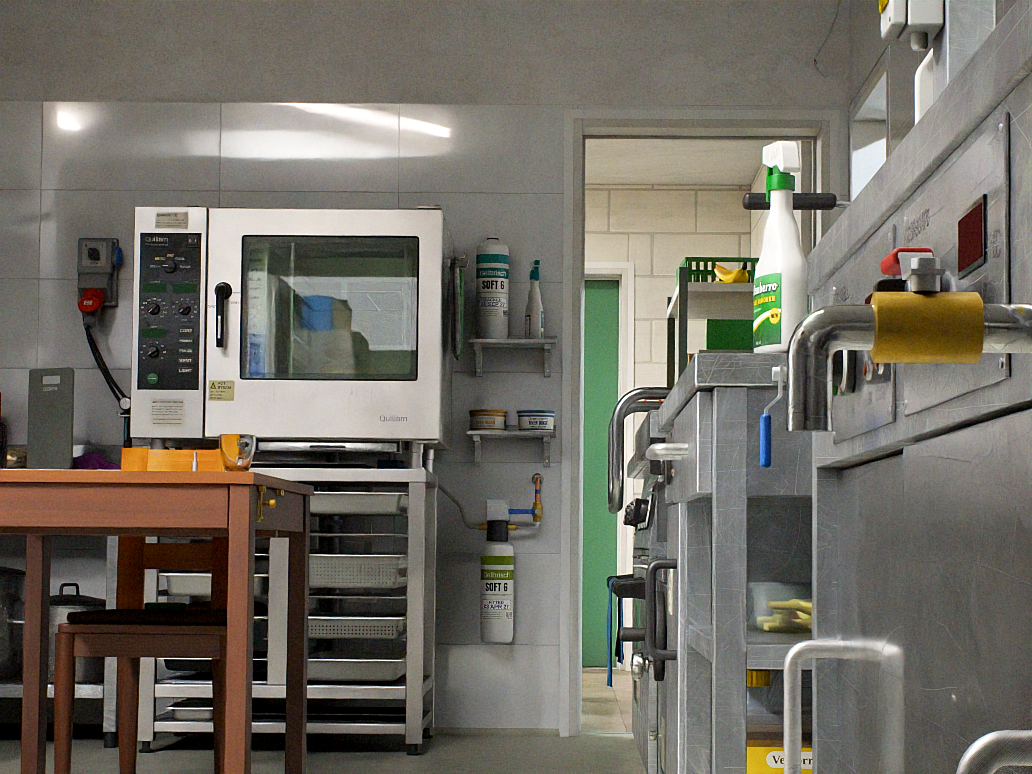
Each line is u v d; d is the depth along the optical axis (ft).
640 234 39.062
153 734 22.662
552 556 25.147
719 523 9.114
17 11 25.677
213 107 25.548
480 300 24.901
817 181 25.722
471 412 24.821
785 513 11.512
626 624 38.620
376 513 22.812
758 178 37.548
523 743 24.094
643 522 16.248
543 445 25.228
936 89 9.477
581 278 25.827
